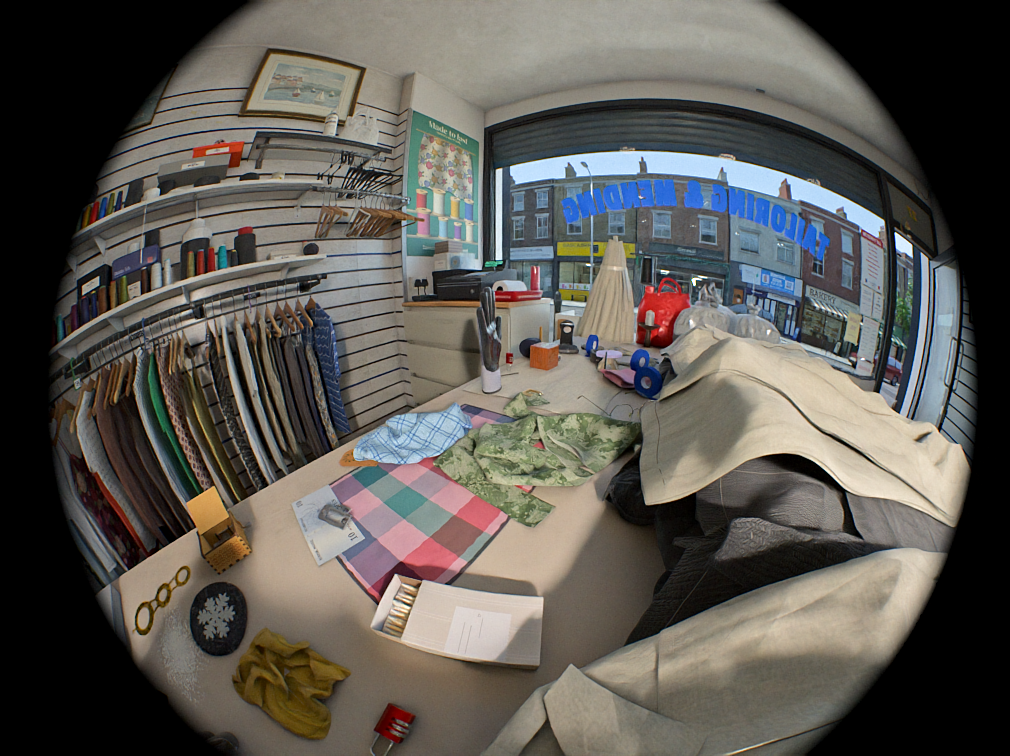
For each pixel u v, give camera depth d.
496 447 0.378
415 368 1.678
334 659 0.112
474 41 0.676
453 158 1.537
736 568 0.105
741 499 0.149
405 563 0.227
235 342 0.750
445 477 0.363
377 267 1.464
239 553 0.163
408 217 1.143
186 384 0.540
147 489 0.243
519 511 0.303
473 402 0.599
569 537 0.268
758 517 0.120
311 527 0.243
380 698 0.093
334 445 1.094
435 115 1.238
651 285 1.429
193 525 0.440
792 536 0.085
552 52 0.786
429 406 0.578
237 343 0.683
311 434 0.992
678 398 0.303
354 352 1.485
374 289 1.491
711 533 0.140
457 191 1.689
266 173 0.649
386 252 1.486
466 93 1.277
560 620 0.176
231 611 0.097
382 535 0.257
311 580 0.181
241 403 0.601
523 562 0.239
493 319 0.621
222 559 0.139
